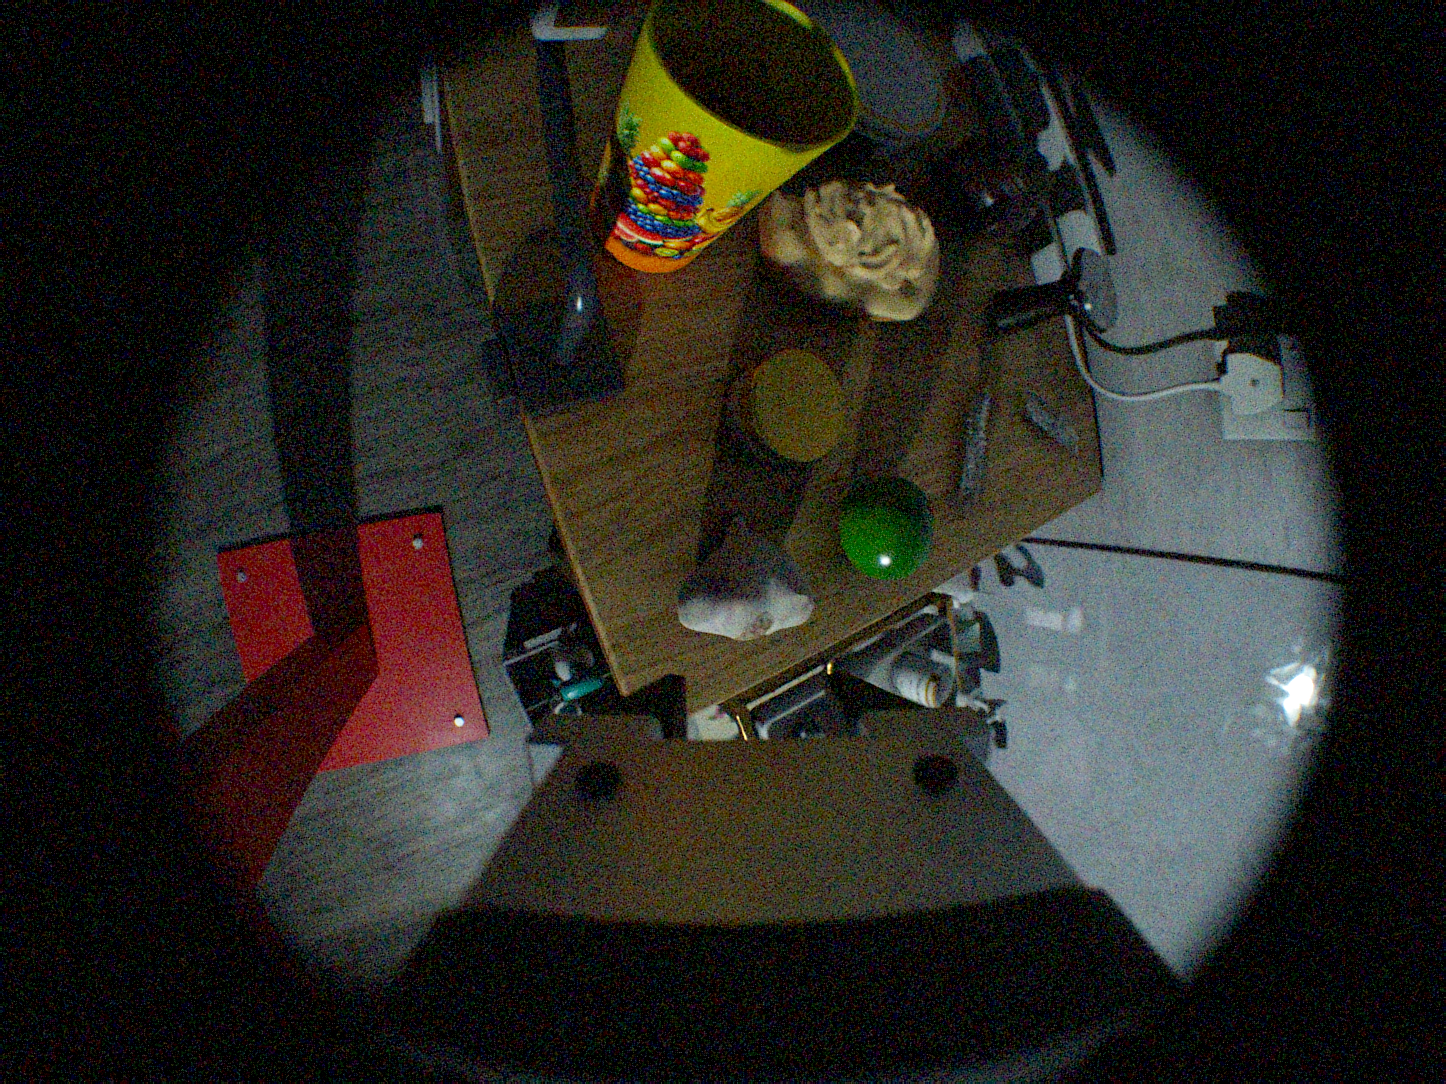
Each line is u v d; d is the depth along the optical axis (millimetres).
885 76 233
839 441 300
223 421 617
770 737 575
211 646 650
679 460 257
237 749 311
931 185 310
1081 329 425
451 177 620
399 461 786
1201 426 354
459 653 868
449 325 786
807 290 248
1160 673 464
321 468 722
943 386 335
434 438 809
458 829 909
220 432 617
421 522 809
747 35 134
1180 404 365
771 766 68
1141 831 528
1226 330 298
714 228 189
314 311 665
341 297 684
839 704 109
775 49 139
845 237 226
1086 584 524
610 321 230
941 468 343
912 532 261
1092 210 320
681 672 274
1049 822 688
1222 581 374
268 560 685
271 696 436
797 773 66
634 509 250
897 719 89
